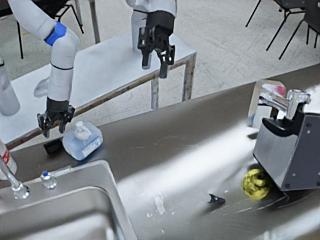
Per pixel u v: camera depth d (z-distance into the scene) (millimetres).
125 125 1191
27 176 1043
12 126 1255
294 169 888
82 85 1410
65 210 1066
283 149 905
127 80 1431
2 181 1027
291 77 1378
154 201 993
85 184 1027
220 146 1132
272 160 952
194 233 924
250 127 1136
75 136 1053
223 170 1067
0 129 1245
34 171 1056
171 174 1057
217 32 3166
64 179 1037
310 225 932
